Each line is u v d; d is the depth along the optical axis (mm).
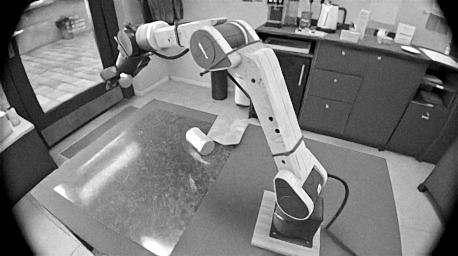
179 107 830
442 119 1418
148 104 843
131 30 425
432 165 1650
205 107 2345
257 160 603
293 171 326
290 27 1724
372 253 387
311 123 1905
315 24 1843
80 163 570
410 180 1523
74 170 547
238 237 422
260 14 1998
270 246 398
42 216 1192
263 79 281
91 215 442
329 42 1481
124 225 429
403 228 1198
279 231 418
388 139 1722
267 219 446
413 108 1483
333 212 470
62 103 1734
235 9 2062
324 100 1738
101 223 430
